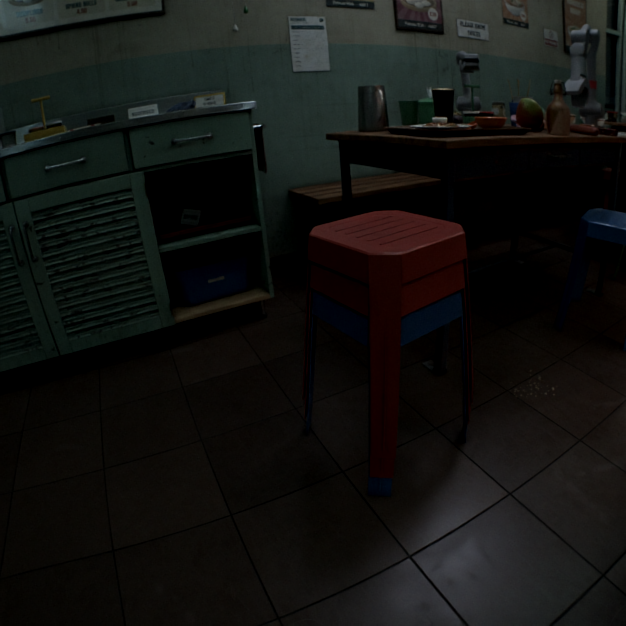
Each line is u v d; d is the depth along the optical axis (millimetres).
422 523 858
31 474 1046
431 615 647
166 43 1692
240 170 1775
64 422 1275
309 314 1000
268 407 1305
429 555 777
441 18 2185
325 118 2146
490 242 2535
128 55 1643
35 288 1378
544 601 619
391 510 905
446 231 853
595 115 1594
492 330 1586
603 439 971
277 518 916
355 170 2326
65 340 1489
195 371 1524
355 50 2071
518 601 633
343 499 952
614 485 825
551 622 580
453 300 888
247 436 1189
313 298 977
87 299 1481
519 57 2541
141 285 1555
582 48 1337
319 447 1125
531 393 1211
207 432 1215
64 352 1501
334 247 848
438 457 1039
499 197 2878
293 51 1942
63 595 704
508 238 2582
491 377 1318
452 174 1105
